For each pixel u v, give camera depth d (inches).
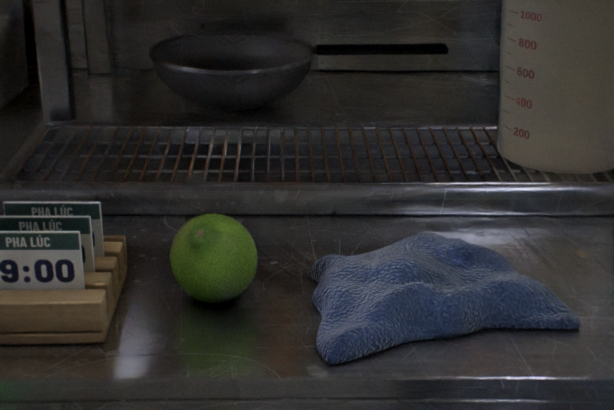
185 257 22.65
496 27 43.43
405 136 32.92
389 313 22.13
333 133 33.94
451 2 42.96
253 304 23.80
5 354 21.64
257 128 33.70
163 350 21.81
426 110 38.71
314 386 20.94
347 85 41.96
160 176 31.18
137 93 40.46
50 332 21.91
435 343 22.21
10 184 28.39
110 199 28.43
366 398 21.14
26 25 42.96
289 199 28.55
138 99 39.67
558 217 28.96
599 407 21.27
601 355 21.87
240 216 28.78
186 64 40.35
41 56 33.86
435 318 22.35
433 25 43.33
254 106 37.19
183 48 40.45
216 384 20.86
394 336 21.96
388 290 22.72
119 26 43.05
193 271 22.63
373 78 43.03
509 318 22.77
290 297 24.16
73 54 43.49
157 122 33.91
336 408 21.16
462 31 43.46
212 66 40.91
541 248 26.96
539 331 22.79
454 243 24.86
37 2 33.16
